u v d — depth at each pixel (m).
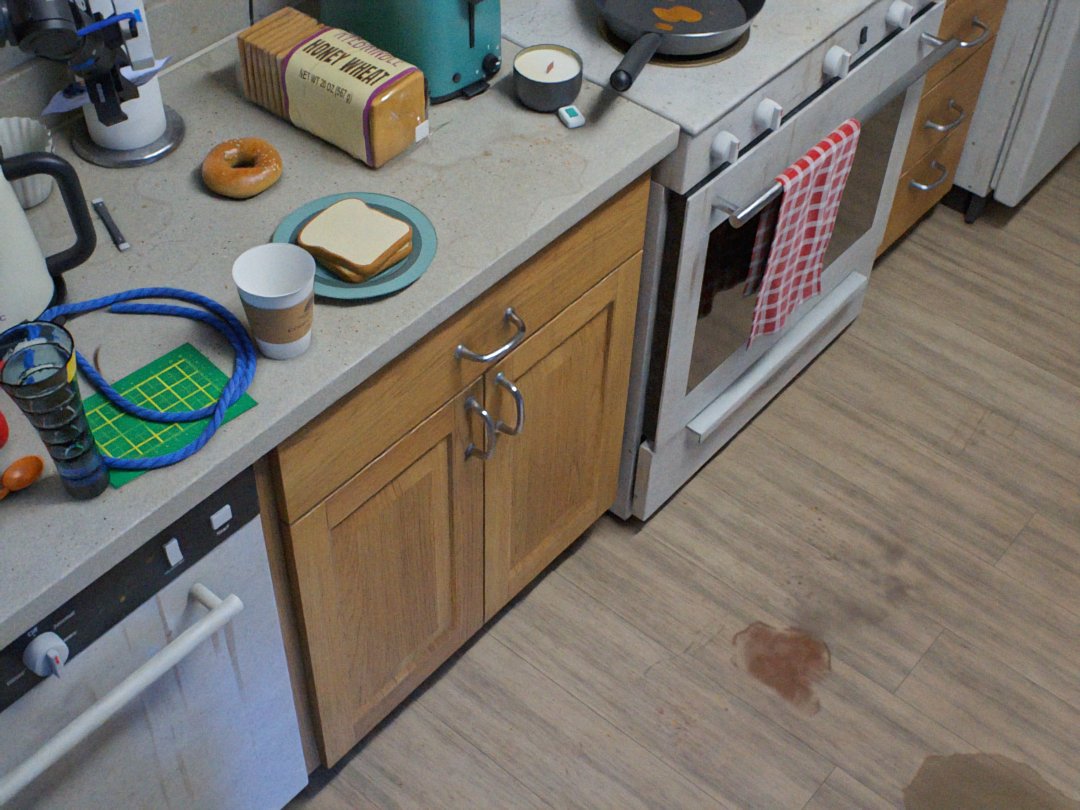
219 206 1.787
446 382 1.833
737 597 2.523
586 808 2.232
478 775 2.265
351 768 2.267
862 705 2.378
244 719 1.871
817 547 2.606
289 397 1.563
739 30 2.020
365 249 1.683
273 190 1.813
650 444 2.441
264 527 1.704
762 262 2.262
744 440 2.784
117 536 1.424
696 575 2.553
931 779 2.285
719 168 2.089
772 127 2.087
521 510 2.228
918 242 3.222
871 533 2.633
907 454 2.773
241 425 1.532
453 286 1.698
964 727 2.355
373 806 2.223
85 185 1.807
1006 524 2.659
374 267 1.670
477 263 1.728
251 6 1.931
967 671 2.431
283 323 1.550
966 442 2.800
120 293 1.655
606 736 2.321
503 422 2.007
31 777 1.456
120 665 1.588
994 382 2.919
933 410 2.858
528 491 2.206
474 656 2.420
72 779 1.626
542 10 2.131
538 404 2.080
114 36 1.470
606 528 2.621
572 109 1.931
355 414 1.699
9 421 1.525
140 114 1.813
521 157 1.878
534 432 2.117
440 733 2.315
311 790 2.238
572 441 2.242
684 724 2.342
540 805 2.233
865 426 2.821
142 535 1.454
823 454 2.766
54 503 1.449
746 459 2.750
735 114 2.028
